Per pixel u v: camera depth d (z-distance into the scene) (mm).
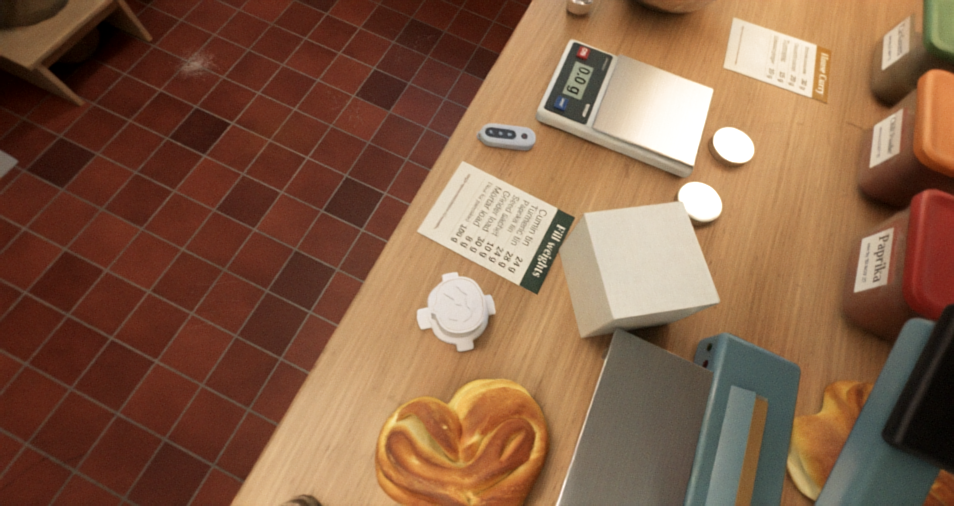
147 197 1424
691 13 650
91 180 1430
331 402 413
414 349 438
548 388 434
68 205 1393
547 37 608
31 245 1337
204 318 1299
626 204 519
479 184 512
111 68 1599
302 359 1278
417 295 458
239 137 1534
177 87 1590
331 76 1664
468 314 417
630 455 367
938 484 383
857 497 248
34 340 1239
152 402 1205
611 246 394
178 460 1159
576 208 512
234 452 1177
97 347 1245
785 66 623
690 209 511
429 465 362
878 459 246
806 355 468
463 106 1664
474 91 1692
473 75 1724
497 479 362
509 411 378
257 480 385
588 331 430
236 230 1407
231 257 1373
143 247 1362
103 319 1275
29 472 1123
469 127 542
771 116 588
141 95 1565
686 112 543
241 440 1188
